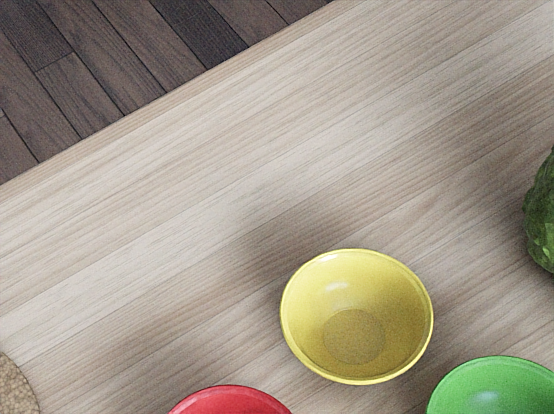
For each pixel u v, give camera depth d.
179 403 0.854
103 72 2.185
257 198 0.987
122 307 0.950
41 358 0.936
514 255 0.926
